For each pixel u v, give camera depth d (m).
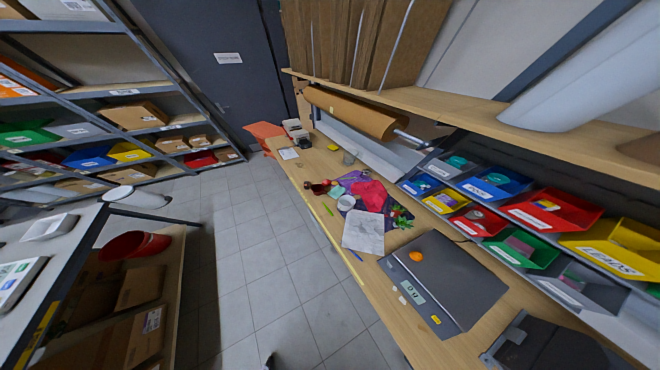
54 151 1.544
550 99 0.213
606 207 0.328
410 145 0.703
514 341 0.402
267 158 2.464
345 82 0.509
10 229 0.736
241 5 1.178
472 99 0.382
